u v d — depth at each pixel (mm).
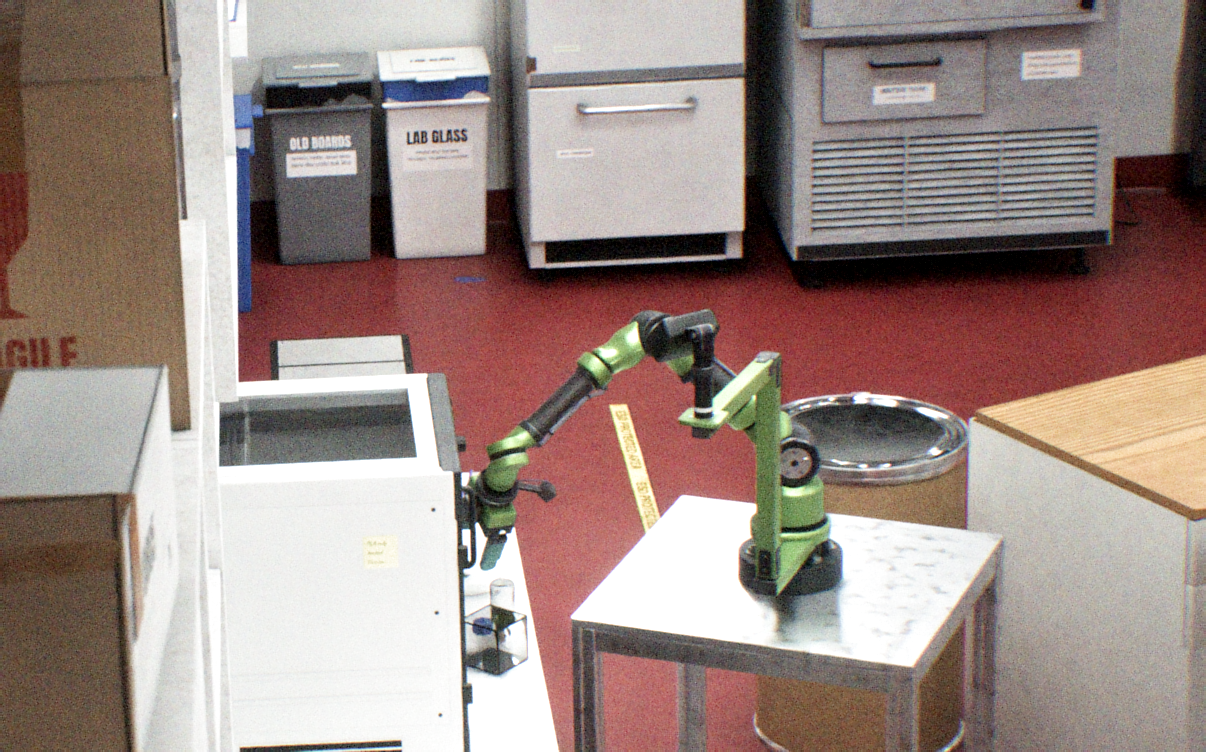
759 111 10582
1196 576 6514
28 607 2044
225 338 5138
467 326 9970
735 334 9795
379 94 10704
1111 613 6737
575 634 5896
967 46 9807
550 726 5500
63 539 2134
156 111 2879
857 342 9684
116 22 3040
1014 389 9293
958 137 9920
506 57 10664
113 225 2911
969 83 9842
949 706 7336
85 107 2876
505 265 10453
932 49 9810
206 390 3561
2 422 2528
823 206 9985
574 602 8166
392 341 9868
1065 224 9995
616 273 10332
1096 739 6856
